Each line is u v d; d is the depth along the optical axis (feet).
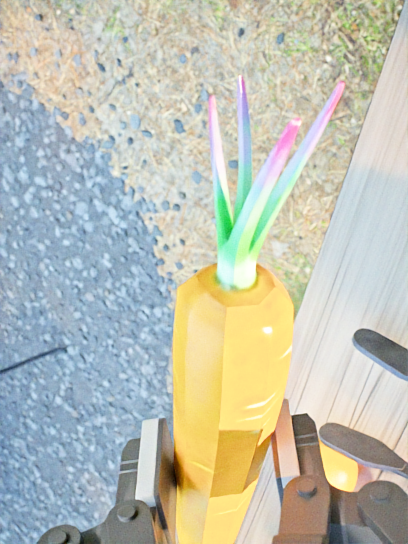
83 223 5.924
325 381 2.011
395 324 1.841
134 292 5.904
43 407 7.023
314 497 0.693
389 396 1.924
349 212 1.798
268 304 0.654
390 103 1.650
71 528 0.716
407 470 1.907
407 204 1.714
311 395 2.052
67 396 6.803
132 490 0.769
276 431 0.783
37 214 6.141
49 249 6.231
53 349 6.586
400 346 1.844
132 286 5.894
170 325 5.839
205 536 0.853
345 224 1.814
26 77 5.678
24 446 7.425
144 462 0.780
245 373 0.671
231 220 0.626
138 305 5.912
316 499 0.690
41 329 6.653
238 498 0.811
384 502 0.672
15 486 7.770
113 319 6.137
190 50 4.868
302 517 0.675
